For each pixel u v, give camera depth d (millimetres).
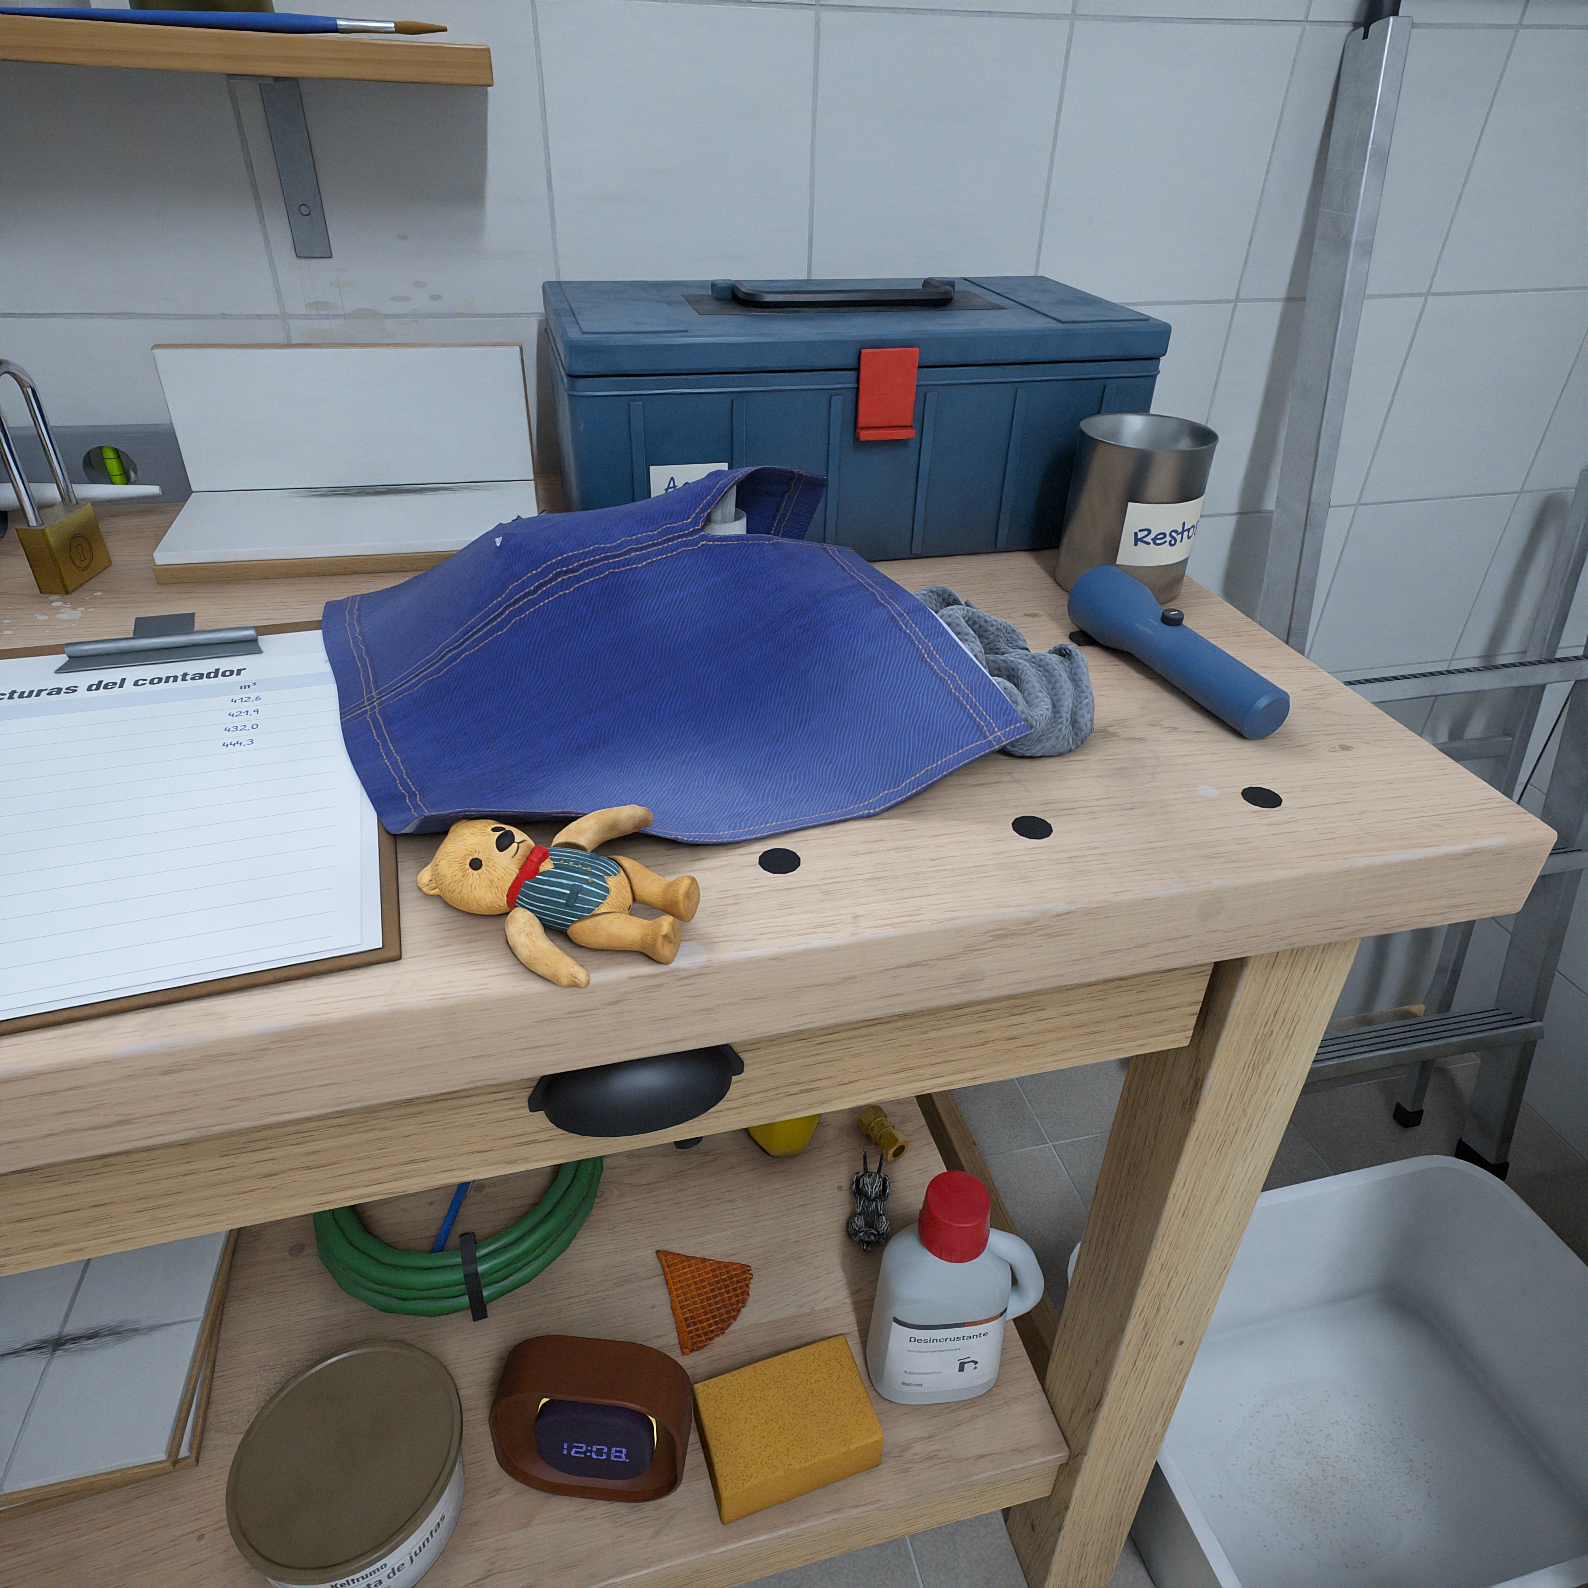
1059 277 943
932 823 504
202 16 617
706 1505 843
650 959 422
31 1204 475
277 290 807
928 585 739
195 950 413
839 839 491
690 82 801
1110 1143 756
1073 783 536
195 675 592
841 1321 966
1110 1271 779
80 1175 473
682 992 428
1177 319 991
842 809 506
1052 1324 987
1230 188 941
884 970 450
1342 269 924
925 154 865
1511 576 1256
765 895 456
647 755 537
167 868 454
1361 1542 1060
